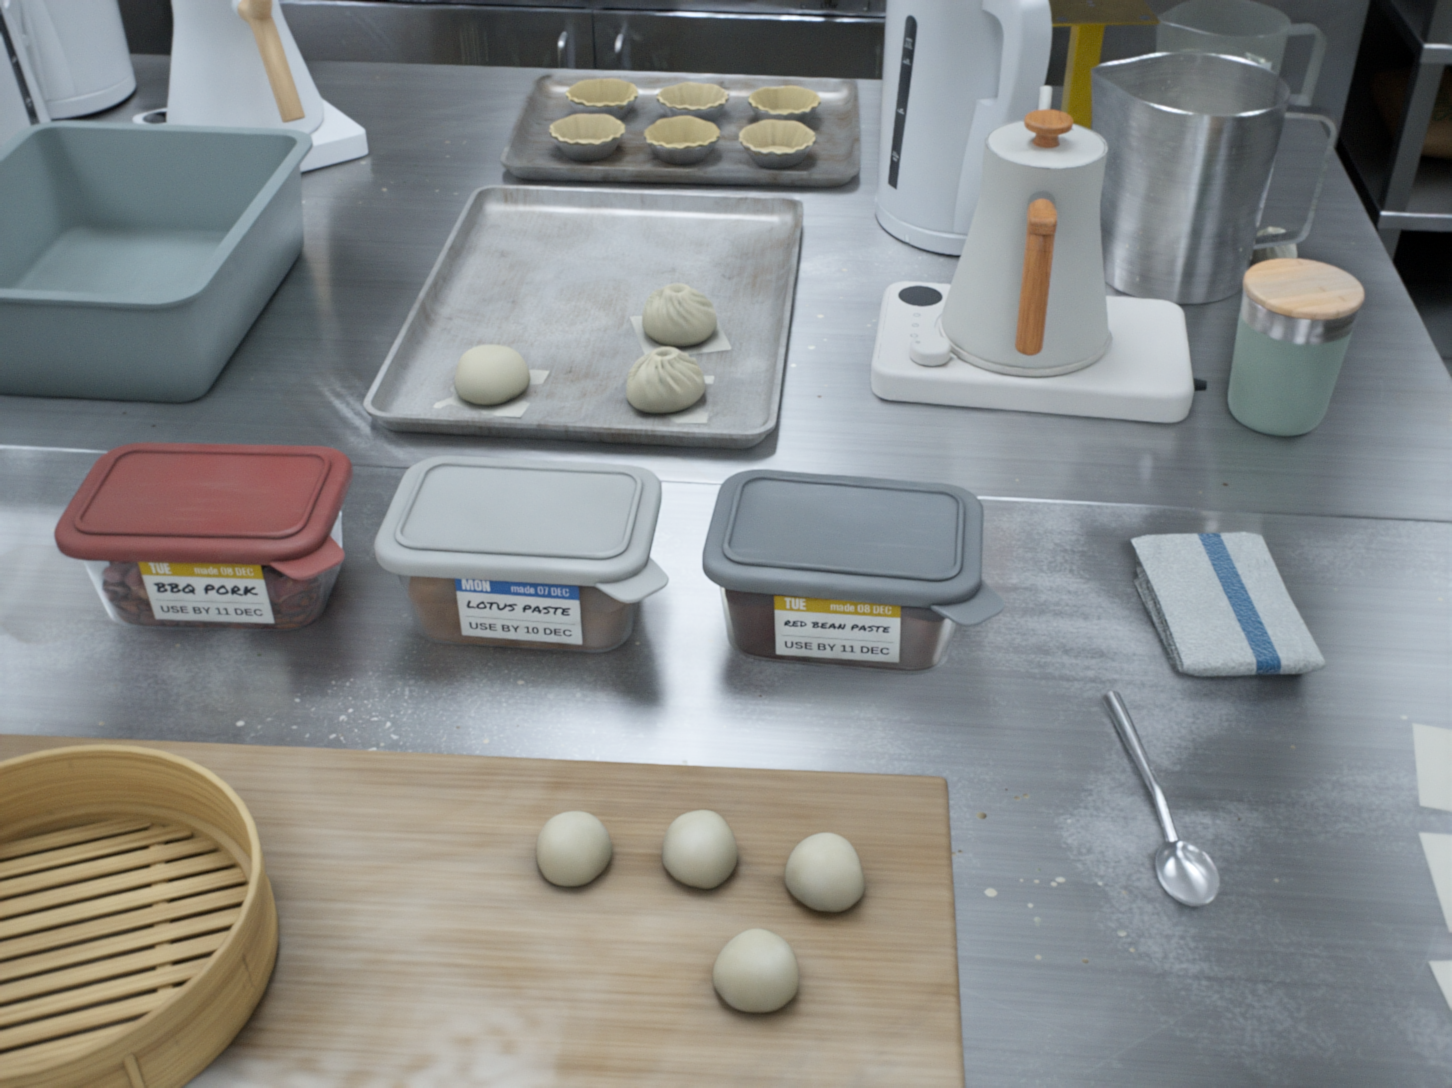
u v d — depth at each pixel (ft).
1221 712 3.202
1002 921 2.779
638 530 3.248
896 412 4.091
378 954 2.613
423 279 4.660
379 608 3.458
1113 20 4.835
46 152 4.731
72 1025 2.444
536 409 4.076
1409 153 9.215
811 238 4.877
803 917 2.676
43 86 5.478
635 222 4.935
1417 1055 2.564
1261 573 3.422
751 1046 2.474
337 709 3.204
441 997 2.546
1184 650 3.232
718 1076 2.431
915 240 4.804
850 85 5.712
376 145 5.428
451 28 8.857
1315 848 2.915
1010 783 3.044
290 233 4.646
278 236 4.544
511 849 2.795
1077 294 3.991
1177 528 3.696
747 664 3.315
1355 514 3.741
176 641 3.369
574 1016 2.517
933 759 3.095
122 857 2.713
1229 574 3.419
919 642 3.228
